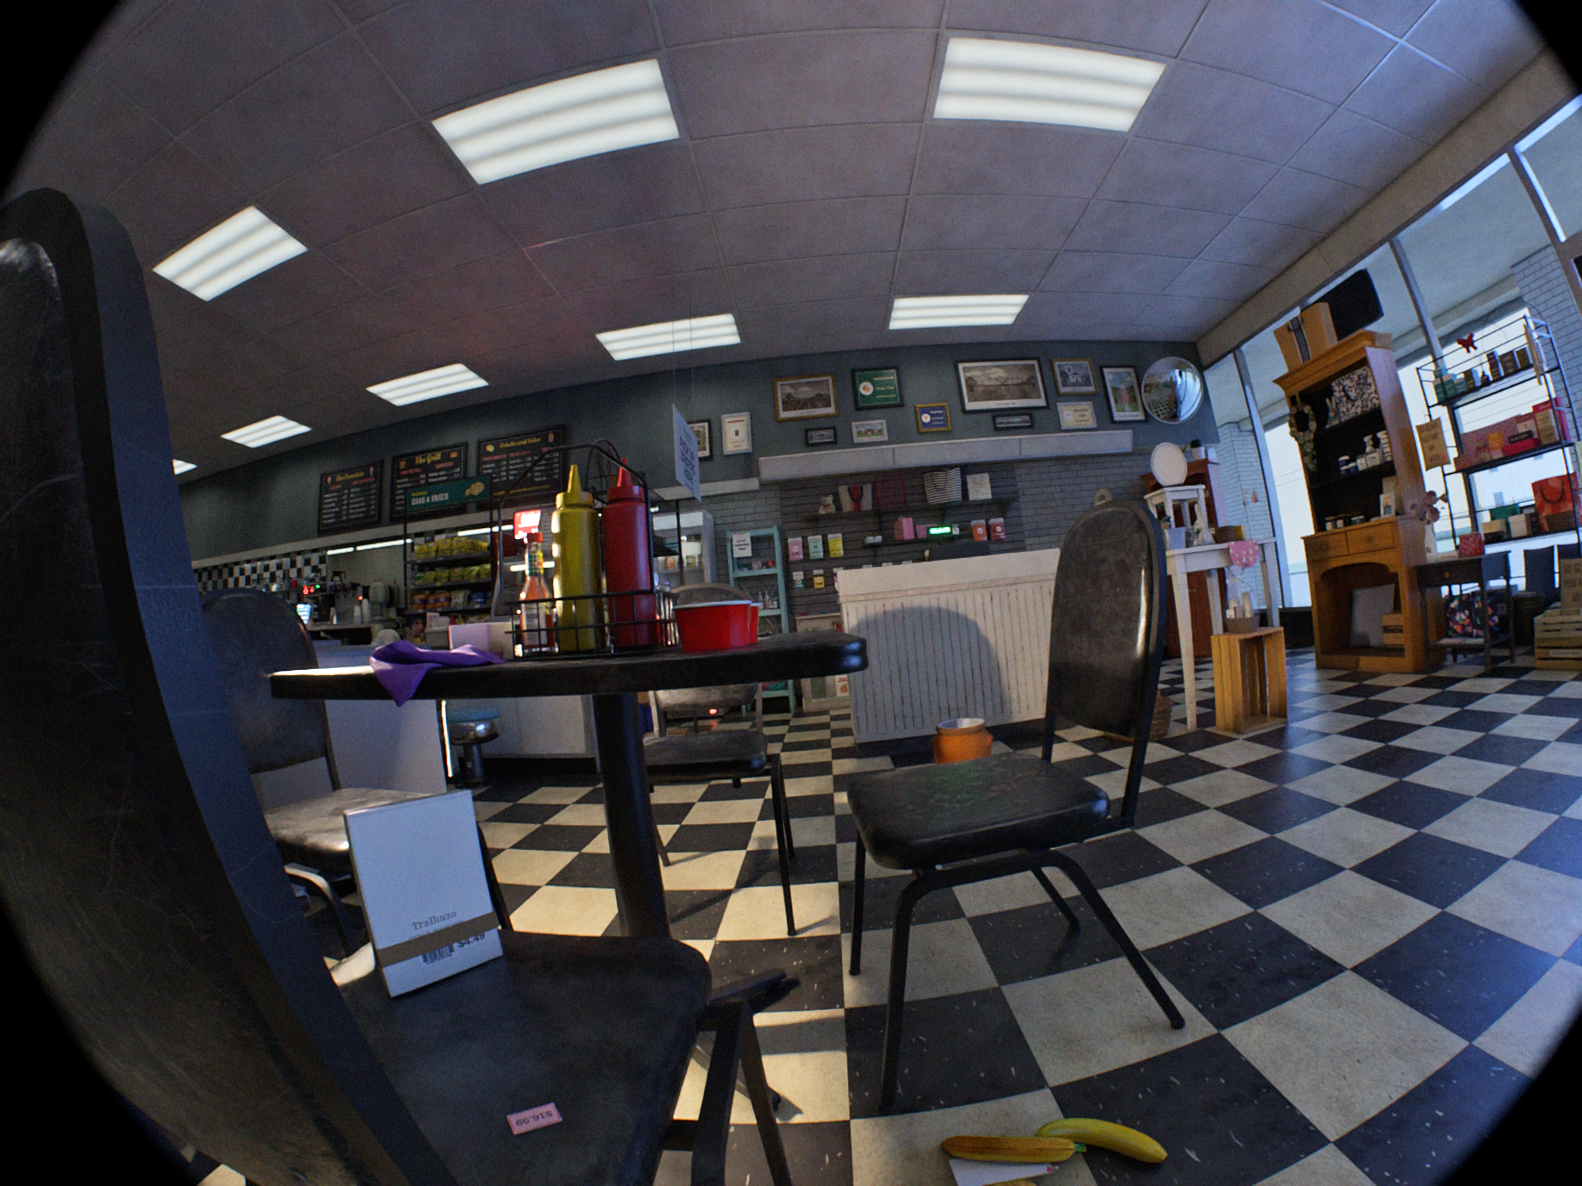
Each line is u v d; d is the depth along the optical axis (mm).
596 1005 370
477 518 5149
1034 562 3108
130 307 67
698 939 1232
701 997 414
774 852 1798
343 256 2673
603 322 4230
